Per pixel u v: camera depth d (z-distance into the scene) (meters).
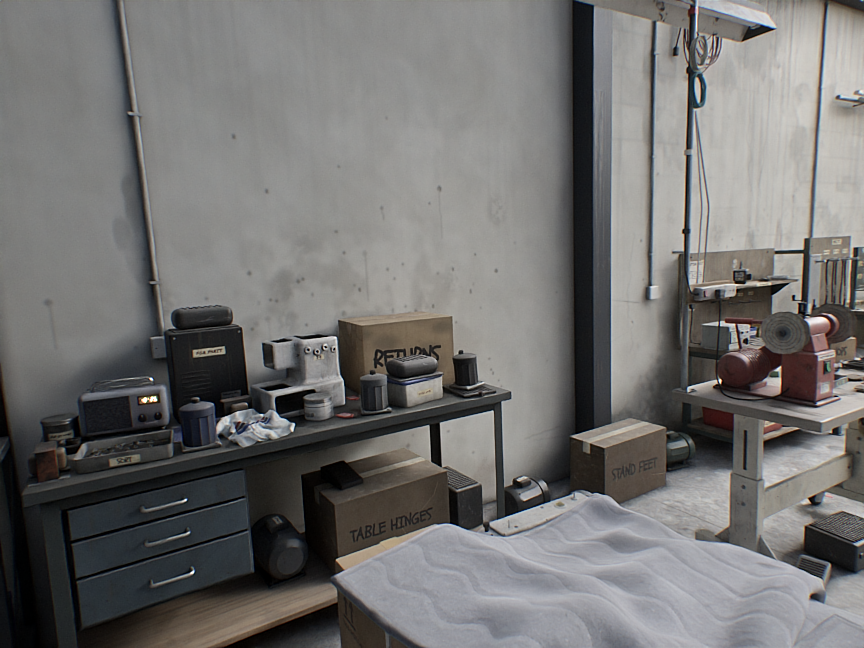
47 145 1.884
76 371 1.985
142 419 1.879
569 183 3.120
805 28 4.175
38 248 1.897
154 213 2.063
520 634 0.945
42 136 1.876
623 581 1.288
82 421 1.828
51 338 1.939
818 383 1.996
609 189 3.078
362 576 1.253
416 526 2.207
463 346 2.848
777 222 4.251
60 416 1.863
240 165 2.203
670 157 3.543
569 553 1.528
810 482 2.505
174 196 2.092
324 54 2.335
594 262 3.072
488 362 2.942
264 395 1.981
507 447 3.067
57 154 1.900
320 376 2.085
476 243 2.829
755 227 4.108
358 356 2.251
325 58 2.339
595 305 3.109
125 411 1.869
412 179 2.604
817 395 2.001
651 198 3.470
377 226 2.533
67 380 1.974
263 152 2.243
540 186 3.012
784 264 4.360
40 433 1.949
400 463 2.367
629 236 3.418
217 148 2.154
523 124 2.912
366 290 2.535
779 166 4.189
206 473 1.680
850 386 2.243
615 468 2.901
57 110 1.890
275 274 2.313
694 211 3.723
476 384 2.243
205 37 2.099
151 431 1.916
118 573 1.588
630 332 3.508
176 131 2.076
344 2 2.359
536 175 2.991
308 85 2.312
